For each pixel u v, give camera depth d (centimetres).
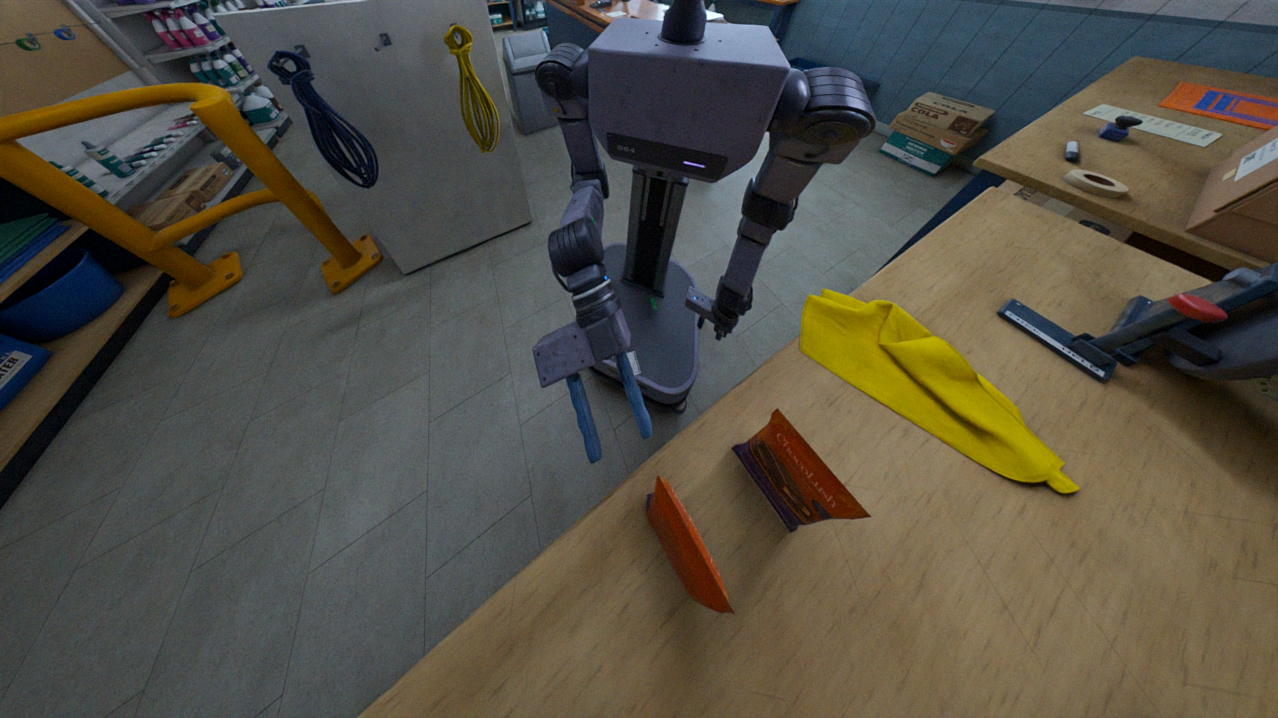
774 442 32.9
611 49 45.6
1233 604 33.6
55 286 119.8
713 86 42.1
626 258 110.5
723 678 30.6
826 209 173.1
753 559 35.6
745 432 43.7
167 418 111.6
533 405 108.0
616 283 118.2
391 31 94.3
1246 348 39.4
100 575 86.3
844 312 53.9
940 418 44.6
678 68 42.7
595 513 38.5
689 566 26.5
